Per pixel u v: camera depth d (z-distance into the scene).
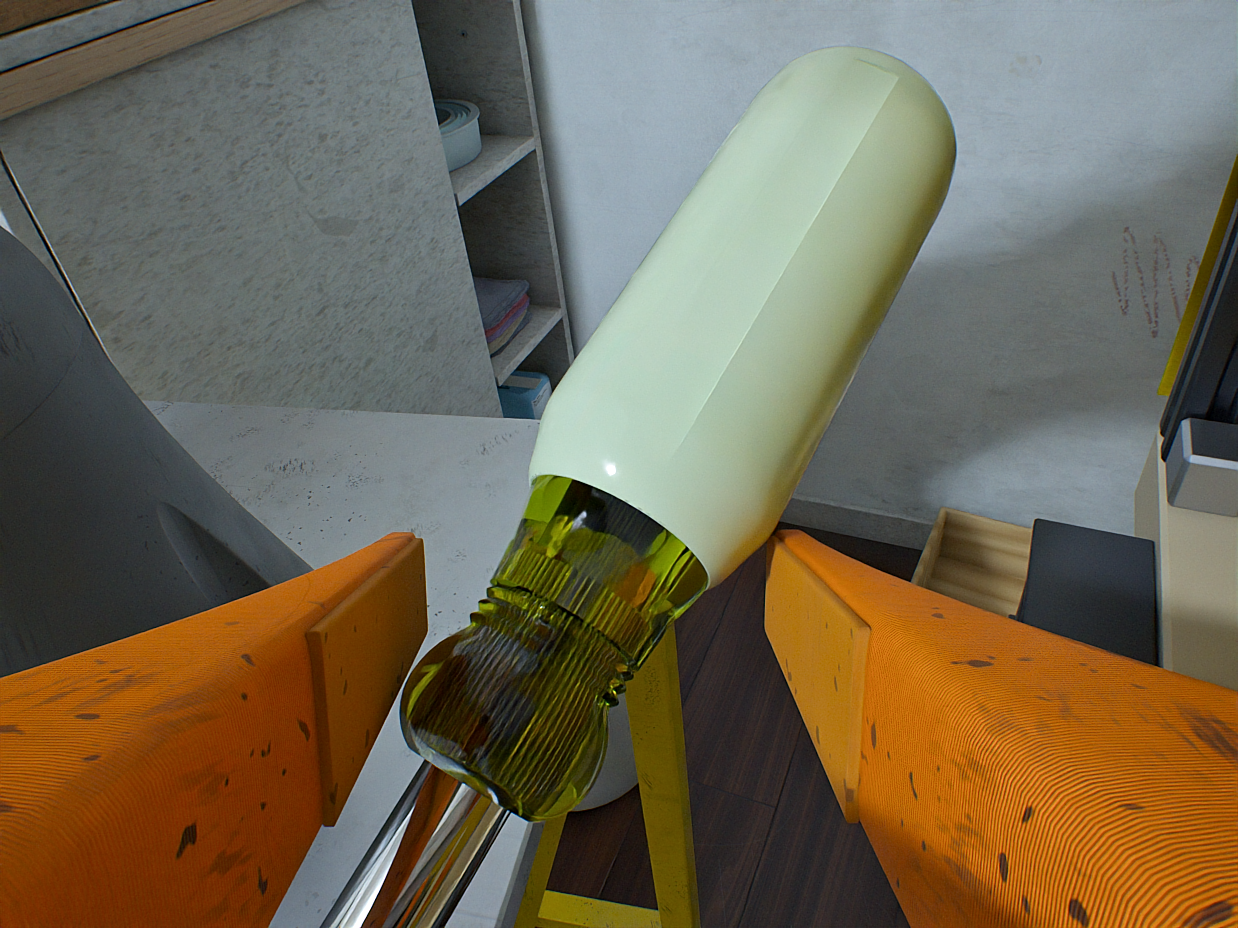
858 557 1.367
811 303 0.104
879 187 0.111
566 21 1.077
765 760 1.110
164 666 0.061
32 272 0.244
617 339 0.104
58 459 0.235
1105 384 1.088
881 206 0.111
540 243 1.266
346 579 0.088
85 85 0.584
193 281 0.711
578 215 1.248
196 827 0.052
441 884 0.089
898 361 1.187
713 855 1.021
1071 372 1.097
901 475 1.304
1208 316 0.221
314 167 0.810
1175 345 0.259
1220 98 0.853
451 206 1.020
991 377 1.146
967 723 0.054
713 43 1.023
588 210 1.236
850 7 0.940
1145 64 0.861
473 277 1.295
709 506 0.097
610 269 1.284
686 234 0.110
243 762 0.059
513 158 1.124
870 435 1.282
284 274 0.802
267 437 0.490
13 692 0.055
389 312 0.952
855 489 1.356
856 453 1.312
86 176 0.609
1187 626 0.202
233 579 0.309
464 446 0.464
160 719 0.052
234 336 0.761
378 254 0.917
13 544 0.223
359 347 0.918
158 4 0.621
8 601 0.223
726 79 1.043
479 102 1.161
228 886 0.056
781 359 0.101
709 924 0.959
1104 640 0.205
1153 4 0.828
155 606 0.262
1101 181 0.946
